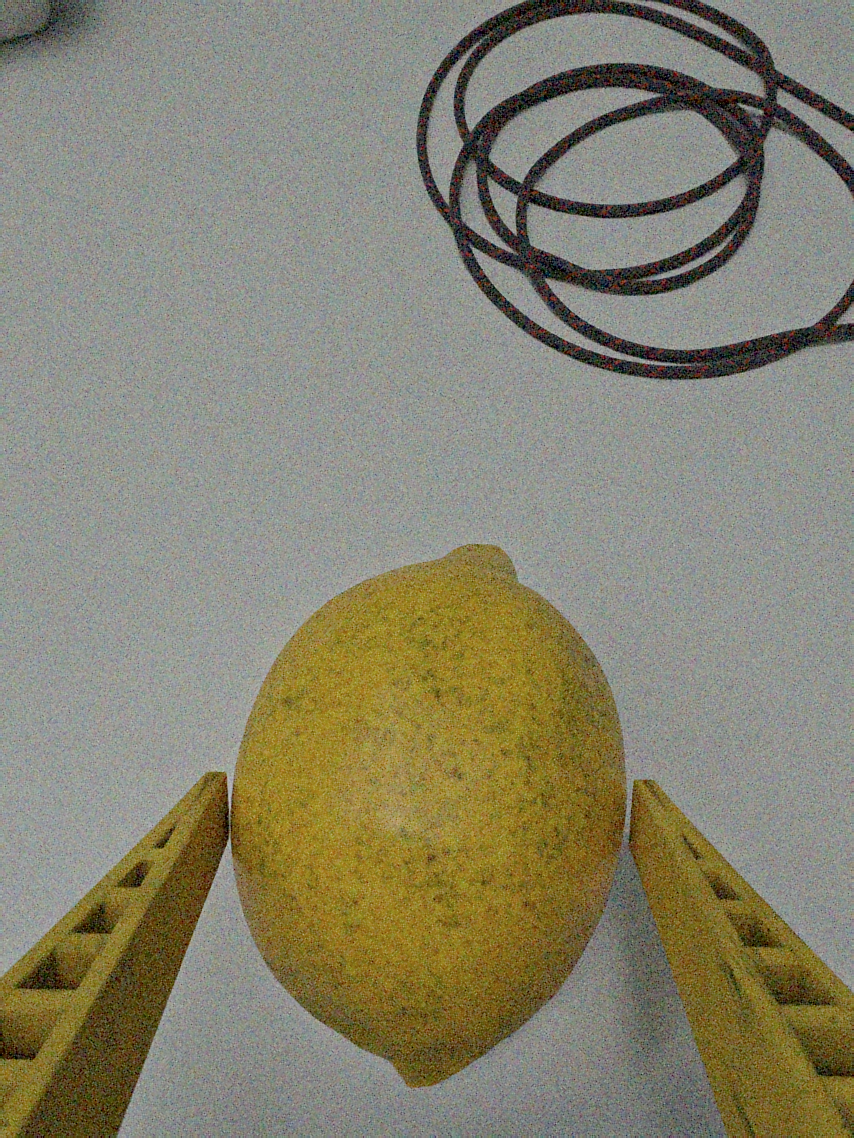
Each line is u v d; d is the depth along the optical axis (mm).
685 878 134
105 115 315
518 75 308
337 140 302
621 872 206
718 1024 118
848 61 299
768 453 245
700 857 142
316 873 147
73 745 227
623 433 250
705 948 124
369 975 146
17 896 213
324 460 254
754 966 113
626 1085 189
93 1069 104
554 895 149
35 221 298
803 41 305
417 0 327
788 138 288
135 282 284
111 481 256
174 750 224
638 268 268
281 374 267
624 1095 188
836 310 257
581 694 162
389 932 144
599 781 160
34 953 113
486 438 253
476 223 284
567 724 157
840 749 213
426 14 324
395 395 261
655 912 151
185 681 231
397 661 155
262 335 273
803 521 236
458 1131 188
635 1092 188
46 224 297
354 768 148
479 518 243
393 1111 190
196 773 222
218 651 234
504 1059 193
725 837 207
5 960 208
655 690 221
